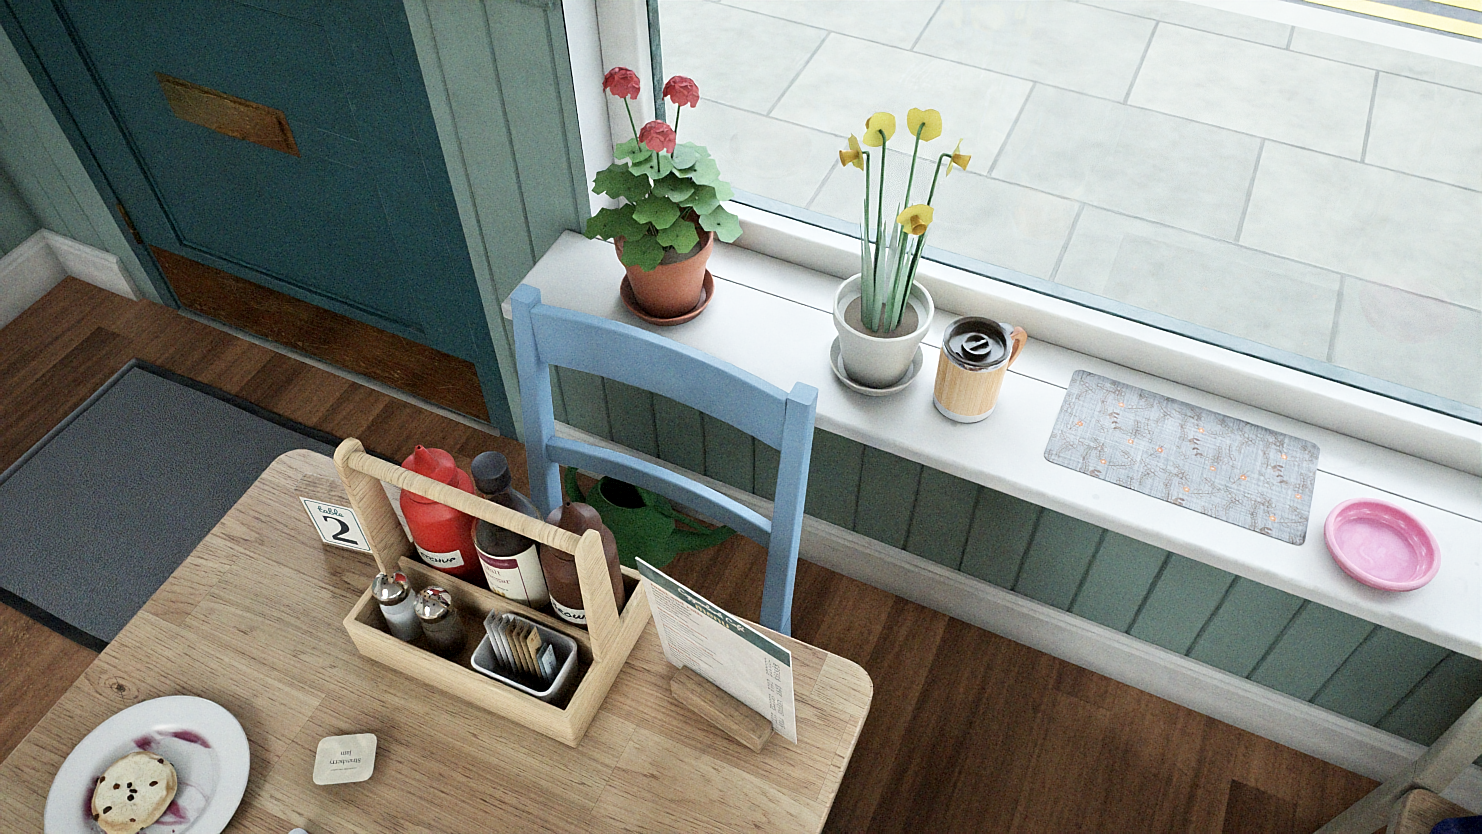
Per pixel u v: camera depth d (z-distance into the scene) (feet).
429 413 7.269
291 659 3.450
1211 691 5.760
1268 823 5.565
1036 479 4.394
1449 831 3.985
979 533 5.713
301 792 3.181
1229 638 5.458
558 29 4.473
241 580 3.632
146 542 6.597
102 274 7.853
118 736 3.235
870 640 6.215
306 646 3.479
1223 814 5.594
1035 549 5.609
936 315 4.980
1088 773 5.728
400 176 5.648
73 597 6.356
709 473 6.409
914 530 5.943
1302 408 4.548
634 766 3.233
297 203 6.308
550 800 3.169
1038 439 4.524
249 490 3.865
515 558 3.209
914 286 4.579
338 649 3.473
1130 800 5.638
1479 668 4.862
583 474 6.953
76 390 7.389
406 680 3.406
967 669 6.103
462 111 5.073
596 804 3.162
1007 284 4.877
